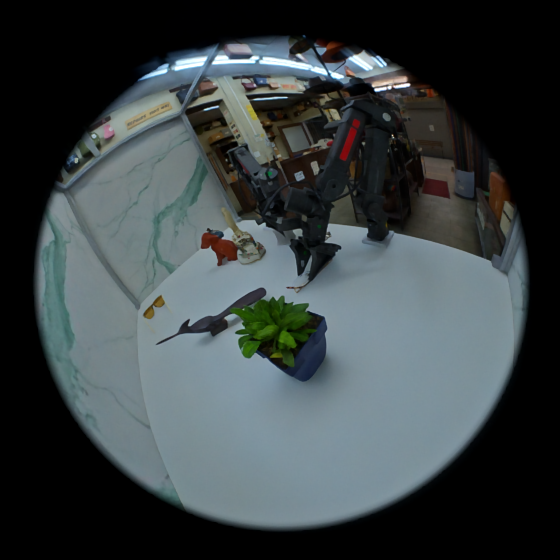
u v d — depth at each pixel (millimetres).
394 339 271
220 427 254
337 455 163
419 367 210
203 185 970
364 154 349
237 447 215
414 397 179
